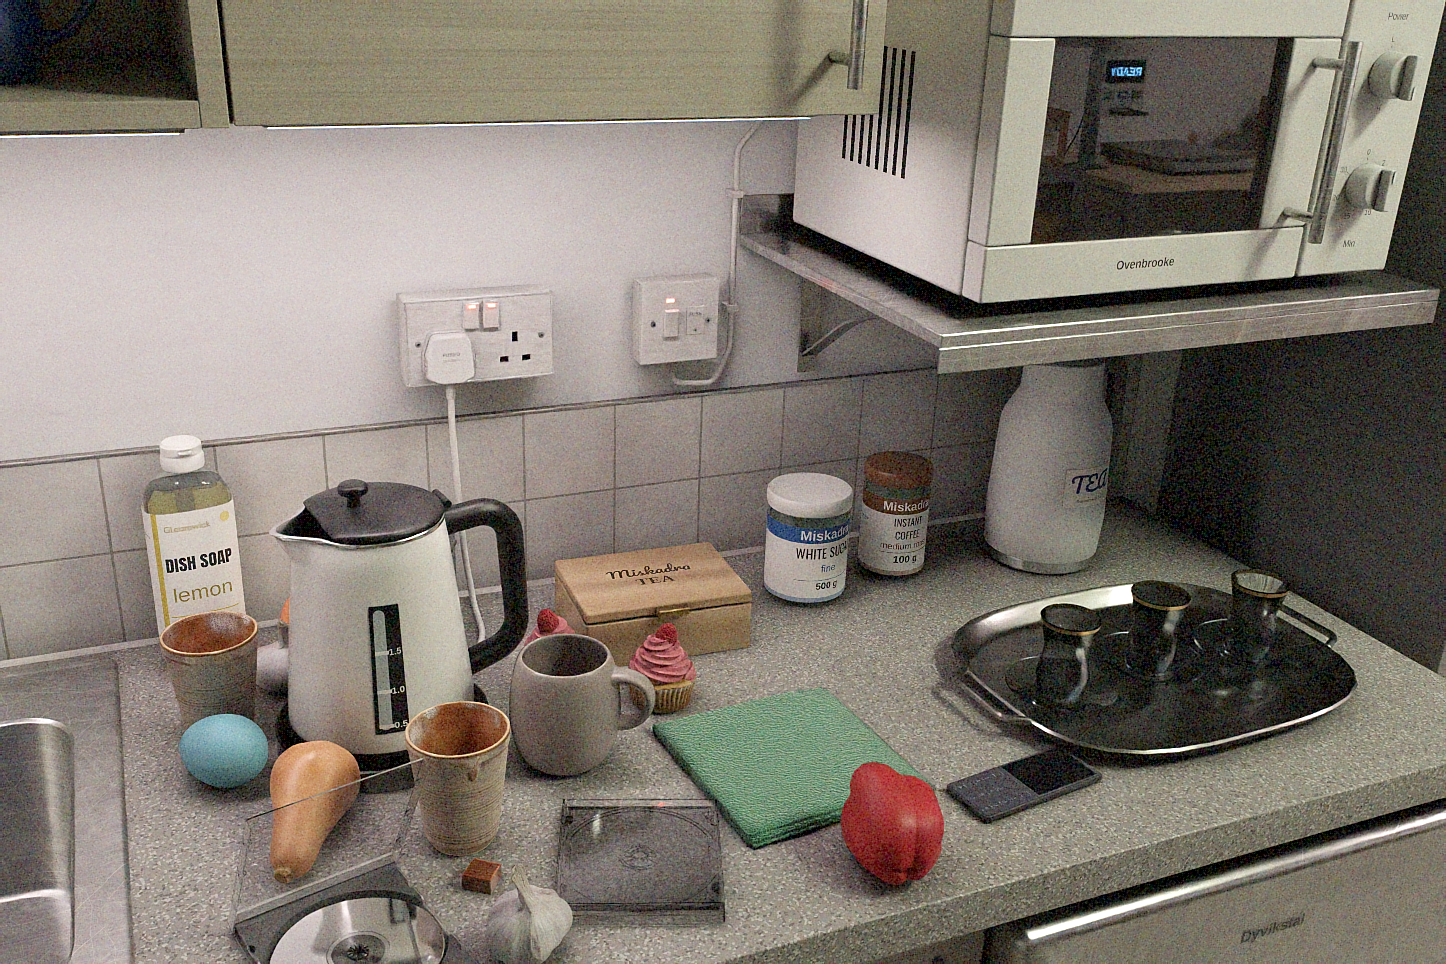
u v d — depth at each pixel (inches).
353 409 53.18
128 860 40.84
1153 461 71.31
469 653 47.94
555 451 56.78
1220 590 60.62
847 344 61.15
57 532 49.96
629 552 56.16
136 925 38.32
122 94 36.32
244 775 43.49
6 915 48.30
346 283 51.30
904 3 46.84
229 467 51.60
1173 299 49.00
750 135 54.86
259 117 36.51
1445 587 56.76
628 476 58.60
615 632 51.77
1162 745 48.56
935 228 46.77
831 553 56.78
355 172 49.96
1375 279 53.08
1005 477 60.87
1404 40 48.05
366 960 37.07
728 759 46.25
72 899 39.21
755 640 54.80
